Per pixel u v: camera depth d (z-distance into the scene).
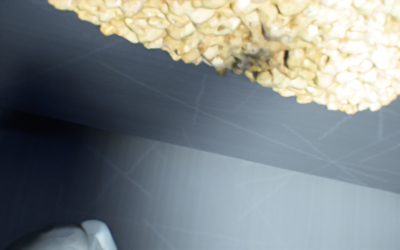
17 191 0.231
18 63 0.209
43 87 0.218
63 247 0.084
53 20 0.190
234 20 0.165
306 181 0.253
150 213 0.237
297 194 0.251
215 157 0.250
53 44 0.199
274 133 0.223
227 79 0.202
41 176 0.235
